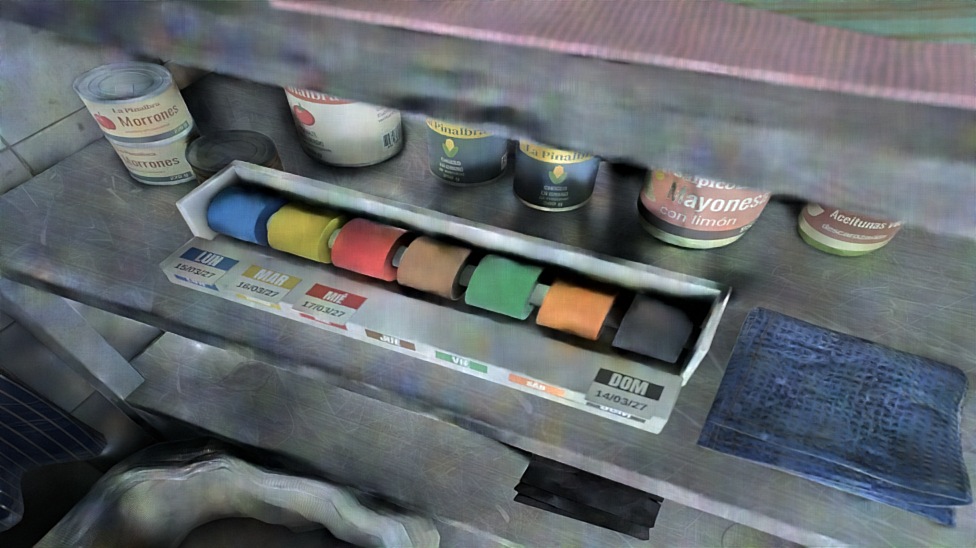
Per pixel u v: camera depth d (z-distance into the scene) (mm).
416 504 785
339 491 841
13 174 667
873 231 569
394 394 502
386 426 856
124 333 901
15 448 788
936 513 438
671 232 595
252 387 895
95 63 694
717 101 208
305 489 853
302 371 533
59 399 849
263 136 640
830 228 583
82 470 947
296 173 685
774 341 521
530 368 484
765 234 630
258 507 1028
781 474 460
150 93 581
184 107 626
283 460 837
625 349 519
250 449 854
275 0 244
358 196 554
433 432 851
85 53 681
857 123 200
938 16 234
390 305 525
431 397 498
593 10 242
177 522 993
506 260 516
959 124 200
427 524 848
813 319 558
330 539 1104
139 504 948
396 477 808
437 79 228
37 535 931
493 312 543
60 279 577
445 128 613
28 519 901
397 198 660
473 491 797
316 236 539
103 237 614
